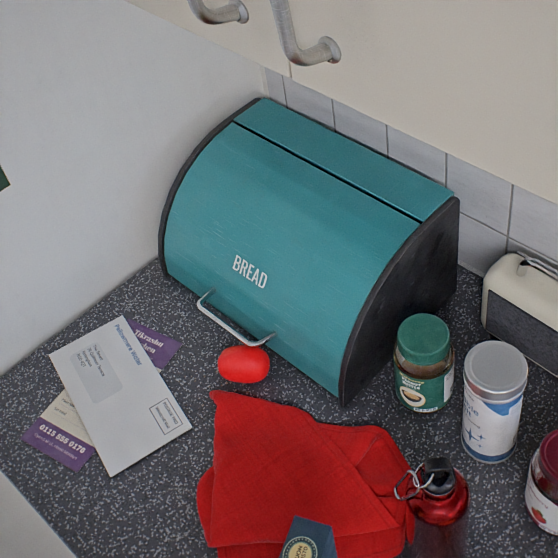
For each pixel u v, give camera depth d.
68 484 0.951
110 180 1.099
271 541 0.864
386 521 0.872
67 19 0.941
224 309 1.096
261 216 1.032
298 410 0.985
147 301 1.146
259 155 1.083
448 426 0.964
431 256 0.996
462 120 0.503
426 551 0.807
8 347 1.086
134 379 1.045
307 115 1.202
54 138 0.999
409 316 1.023
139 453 0.967
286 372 1.039
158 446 0.972
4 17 0.880
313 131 1.101
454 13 0.456
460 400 0.988
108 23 0.987
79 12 0.950
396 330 1.010
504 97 0.467
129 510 0.921
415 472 0.761
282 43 0.512
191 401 1.019
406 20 0.486
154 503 0.924
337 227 0.983
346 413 0.988
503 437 0.887
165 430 0.987
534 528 0.867
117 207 1.130
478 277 1.127
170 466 0.956
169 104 1.122
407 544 0.850
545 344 0.948
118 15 0.994
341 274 0.956
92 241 1.121
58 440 0.993
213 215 1.070
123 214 1.145
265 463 0.926
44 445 0.990
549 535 0.860
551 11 0.410
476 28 0.451
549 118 0.452
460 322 1.073
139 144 1.111
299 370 1.040
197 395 1.025
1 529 1.231
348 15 0.520
